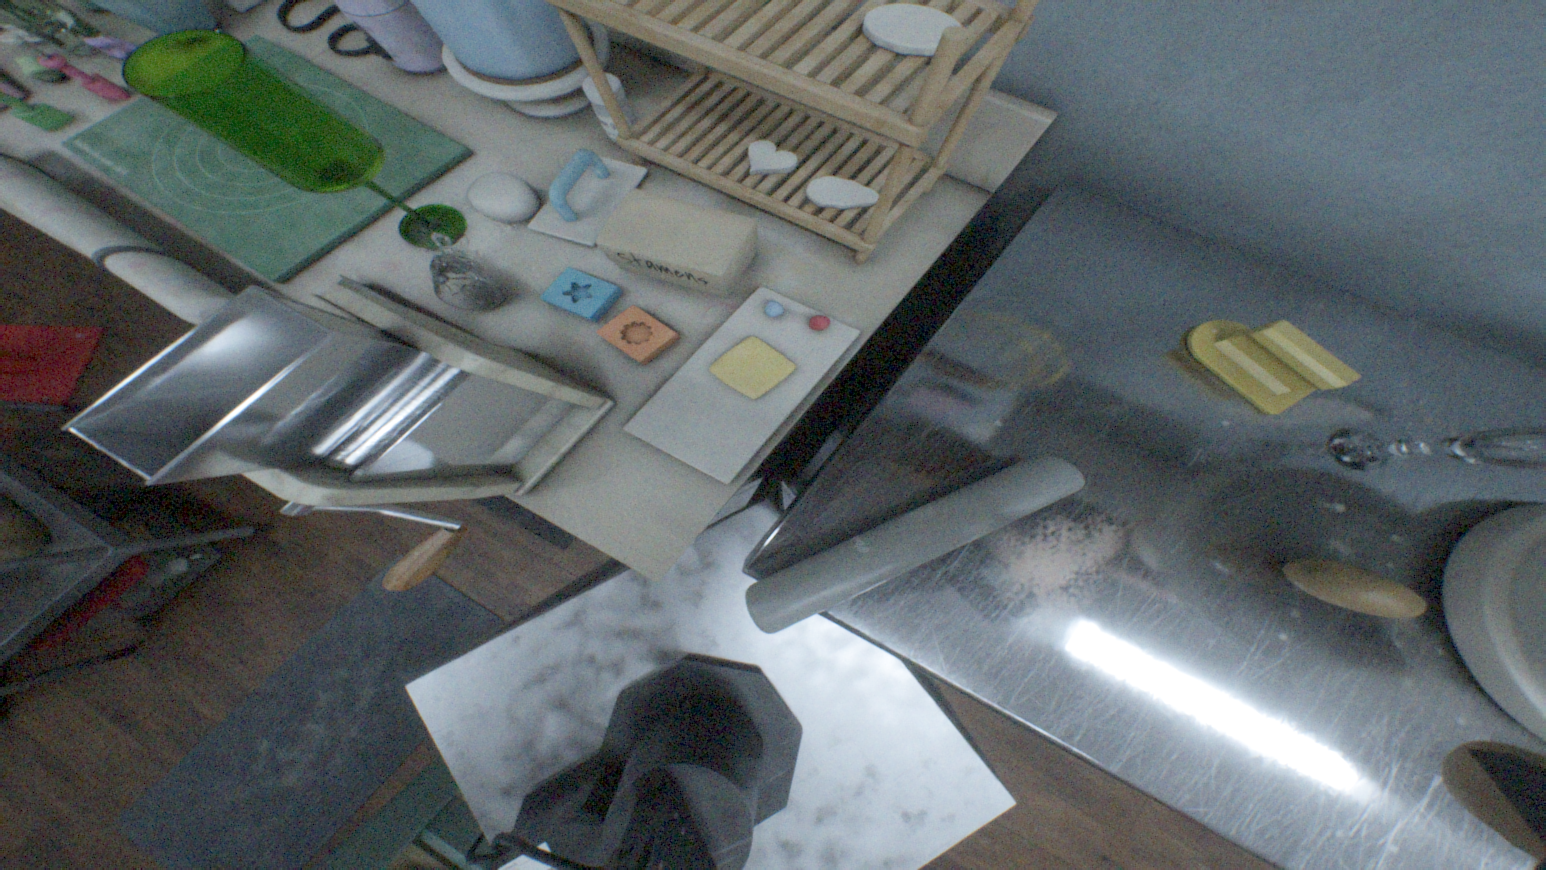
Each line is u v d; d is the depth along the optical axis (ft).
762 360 1.049
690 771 0.873
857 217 1.239
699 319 1.152
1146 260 1.036
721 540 1.246
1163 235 1.055
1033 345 0.976
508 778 1.090
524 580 3.617
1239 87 0.806
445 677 1.151
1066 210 1.074
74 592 2.801
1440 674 0.800
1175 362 0.966
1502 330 0.984
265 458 0.551
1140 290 1.014
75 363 4.089
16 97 1.337
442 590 3.583
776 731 1.094
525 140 1.312
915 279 1.185
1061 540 0.861
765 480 2.526
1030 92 0.989
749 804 0.871
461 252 1.206
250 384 0.562
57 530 2.855
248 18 1.448
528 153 1.299
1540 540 0.784
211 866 3.084
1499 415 0.934
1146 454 0.910
